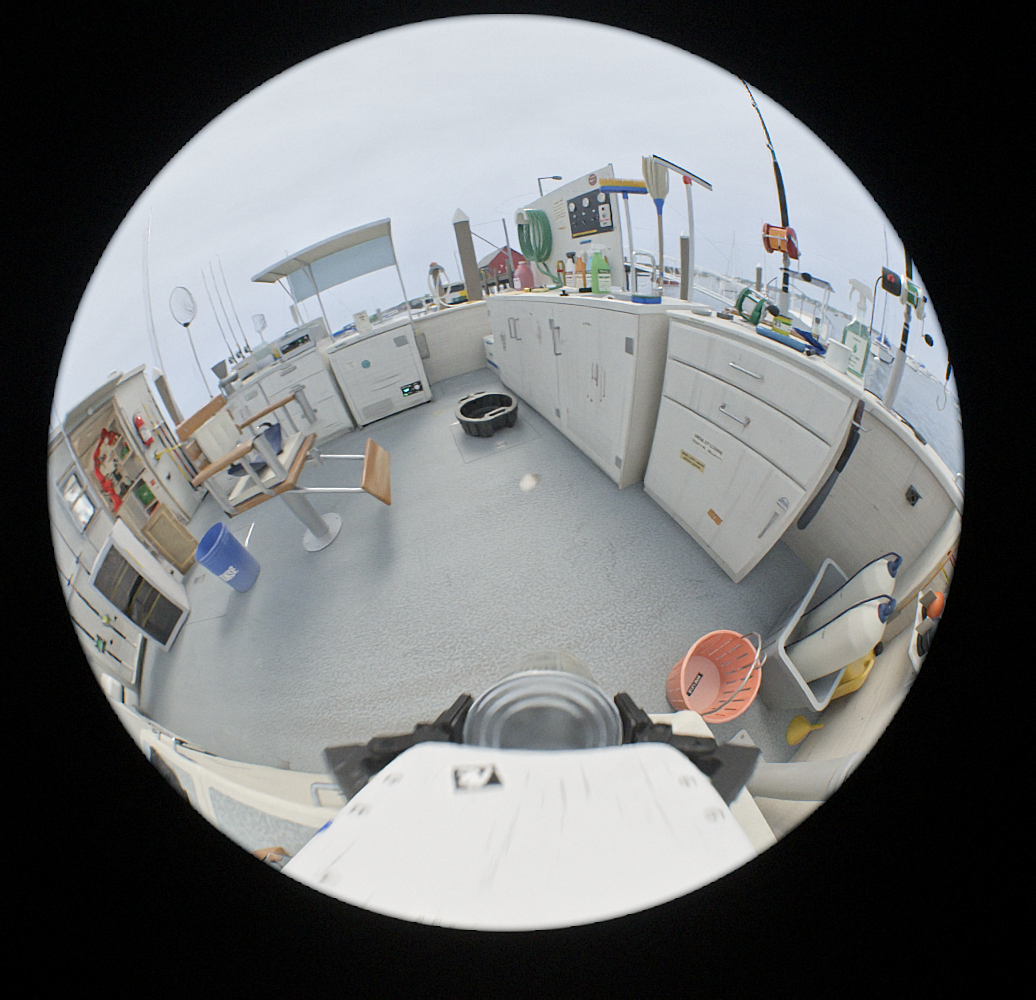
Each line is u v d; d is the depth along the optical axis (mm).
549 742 86
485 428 1728
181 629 710
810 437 371
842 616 234
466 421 1707
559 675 104
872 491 320
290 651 775
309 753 433
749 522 628
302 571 1125
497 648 791
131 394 816
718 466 712
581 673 118
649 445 1141
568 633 795
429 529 1256
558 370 1373
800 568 665
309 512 1203
